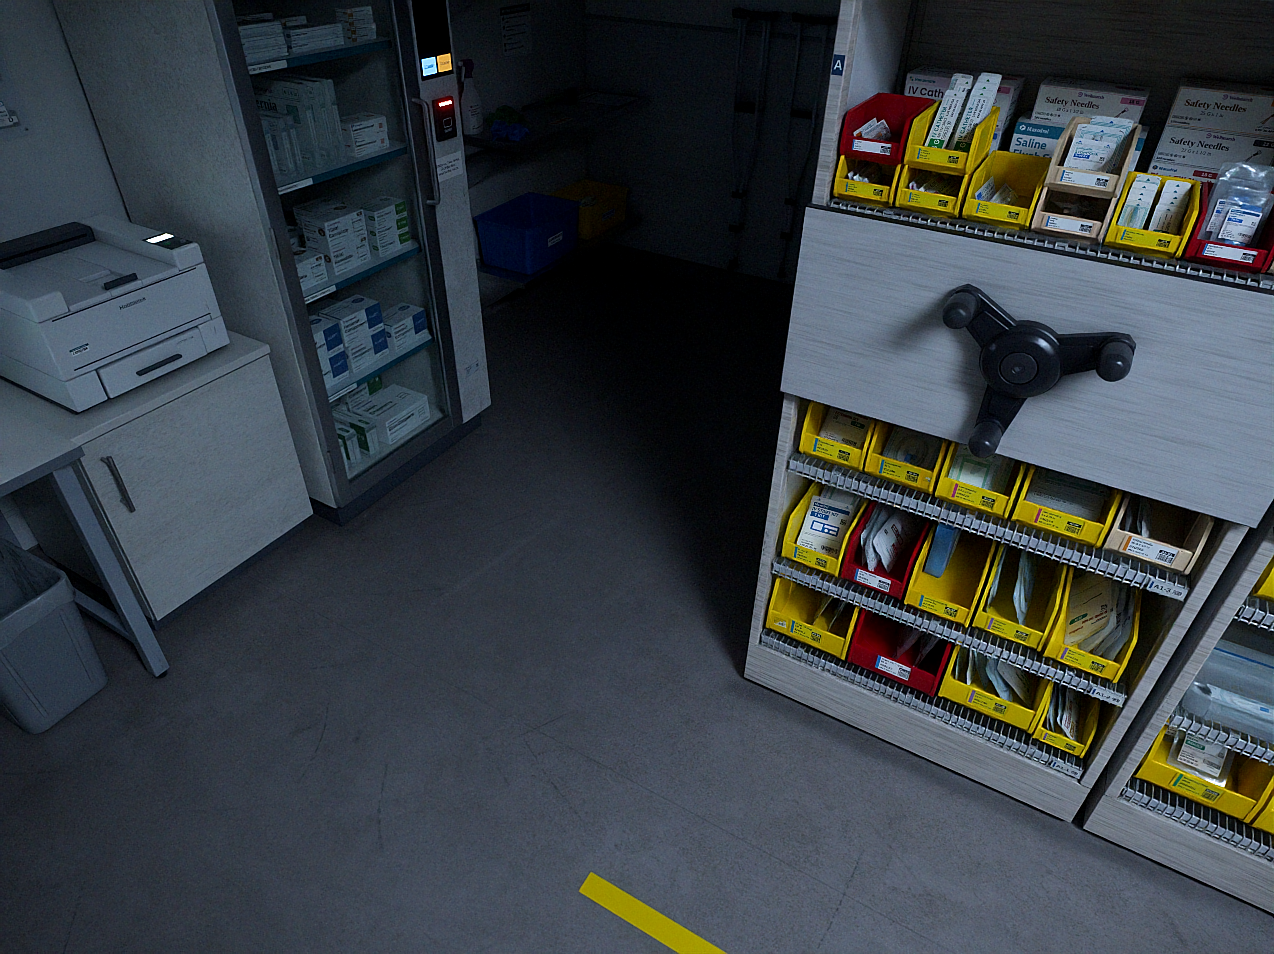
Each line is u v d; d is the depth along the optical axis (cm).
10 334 192.6
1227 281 118.0
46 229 224.0
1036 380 132.0
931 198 135.8
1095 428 136.5
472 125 337.3
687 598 248.9
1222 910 175.6
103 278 202.9
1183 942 170.2
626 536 271.8
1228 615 144.3
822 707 211.3
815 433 181.5
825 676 204.8
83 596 224.7
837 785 198.3
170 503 218.4
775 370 365.3
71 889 175.1
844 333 150.9
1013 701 192.6
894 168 152.9
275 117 212.3
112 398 204.6
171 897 174.1
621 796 195.0
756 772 200.8
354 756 202.6
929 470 162.9
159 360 208.7
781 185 393.2
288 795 193.7
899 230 136.2
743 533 274.0
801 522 198.7
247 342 230.0
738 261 425.8
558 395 344.6
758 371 364.3
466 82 330.0
